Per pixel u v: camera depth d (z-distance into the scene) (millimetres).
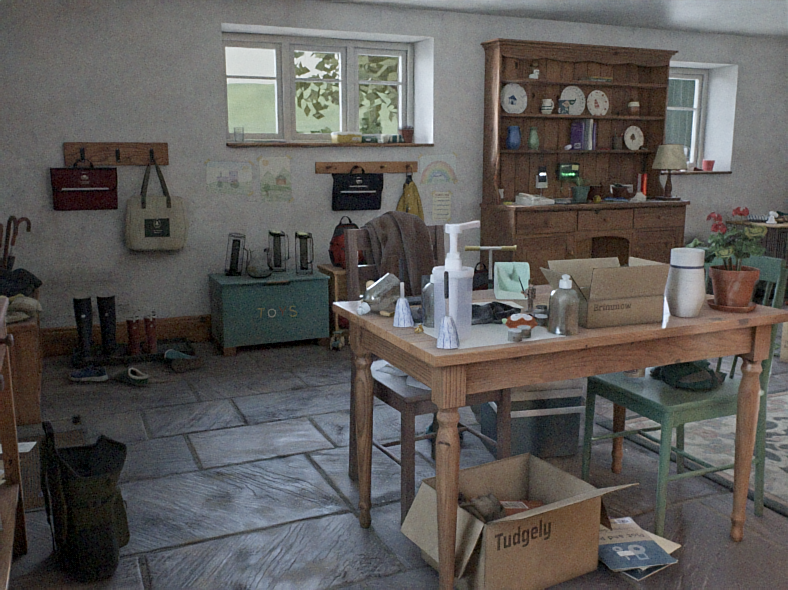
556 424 3033
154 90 4628
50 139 4440
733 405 2420
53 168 4403
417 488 2776
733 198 6747
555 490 2354
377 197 5264
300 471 2932
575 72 5802
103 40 4467
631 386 2488
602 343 1944
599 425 3414
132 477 2882
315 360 4530
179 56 4654
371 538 2414
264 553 2325
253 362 4500
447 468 1871
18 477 2276
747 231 2139
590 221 5548
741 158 6705
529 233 5347
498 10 5291
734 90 6566
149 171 4619
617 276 2009
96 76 4484
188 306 4933
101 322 4411
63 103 4436
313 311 4806
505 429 2603
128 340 4523
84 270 4637
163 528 2487
